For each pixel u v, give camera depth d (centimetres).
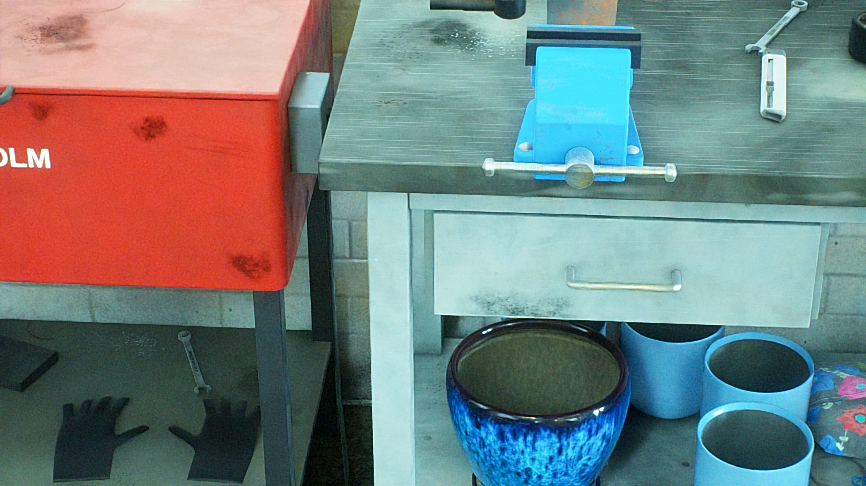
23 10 242.7
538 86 194.3
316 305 295.9
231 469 269.7
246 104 222.4
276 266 234.4
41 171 229.6
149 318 310.5
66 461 271.4
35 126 226.3
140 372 292.1
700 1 247.2
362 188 210.0
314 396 286.1
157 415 282.1
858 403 274.8
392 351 226.9
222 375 291.3
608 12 225.6
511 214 216.4
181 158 227.0
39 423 280.5
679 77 226.8
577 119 194.3
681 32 238.4
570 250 217.9
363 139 213.0
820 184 205.1
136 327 303.4
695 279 218.7
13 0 245.6
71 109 224.7
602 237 216.7
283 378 244.8
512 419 242.5
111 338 300.7
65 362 294.7
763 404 254.7
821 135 213.0
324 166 208.9
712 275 218.2
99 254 235.4
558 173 194.3
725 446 257.7
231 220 231.2
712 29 239.2
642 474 267.3
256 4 243.8
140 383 289.5
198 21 239.1
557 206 214.9
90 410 283.3
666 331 285.0
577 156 193.9
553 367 266.1
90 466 270.5
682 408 274.4
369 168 208.5
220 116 223.6
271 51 230.9
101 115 224.8
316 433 309.6
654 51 233.4
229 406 282.6
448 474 267.6
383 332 225.5
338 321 307.8
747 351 271.5
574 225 216.1
